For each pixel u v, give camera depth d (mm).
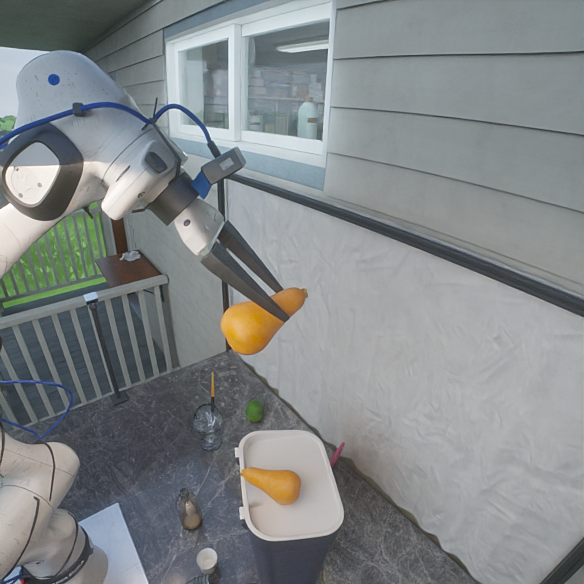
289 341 1233
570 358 540
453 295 692
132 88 1985
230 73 1231
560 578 604
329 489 705
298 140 1100
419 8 618
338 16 766
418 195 746
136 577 766
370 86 756
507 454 668
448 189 690
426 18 613
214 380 1450
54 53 307
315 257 1000
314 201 900
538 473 620
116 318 3379
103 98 324
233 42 1168
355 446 1103
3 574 515
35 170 325
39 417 2222
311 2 871
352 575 814
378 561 846
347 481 1066
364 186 853
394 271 795
